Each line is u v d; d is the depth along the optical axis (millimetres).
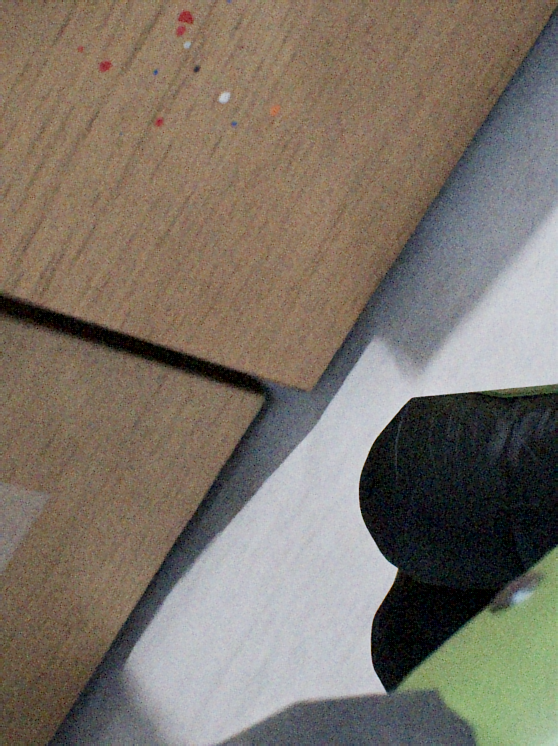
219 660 614
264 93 494
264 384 634
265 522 614
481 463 95
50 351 533
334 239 549
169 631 641
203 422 595
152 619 651
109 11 447
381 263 569
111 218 490
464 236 571
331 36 496
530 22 540
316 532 591
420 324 577
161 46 463
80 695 674
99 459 576
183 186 498
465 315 561
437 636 108
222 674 611
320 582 583
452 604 109
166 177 492
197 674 622
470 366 554
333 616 574
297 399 617
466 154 580
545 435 94
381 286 597
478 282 561
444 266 575
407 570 100
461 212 575
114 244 496
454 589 110
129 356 556
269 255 536
